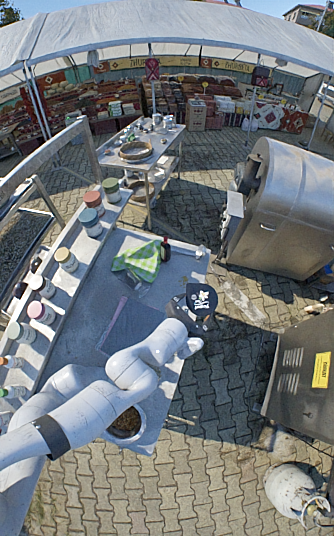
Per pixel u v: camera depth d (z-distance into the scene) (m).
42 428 0.150
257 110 3.483
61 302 0.553
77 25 1.780
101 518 0.755
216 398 1.290
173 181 2.642
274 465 0.904
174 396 1.323
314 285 1.628
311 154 0.957
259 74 2.022
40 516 0.708
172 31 1.715
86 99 3.351
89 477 0.953
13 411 0.376
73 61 3.785
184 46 3.758
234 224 1.220
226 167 2.850
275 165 0.966
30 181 0.663
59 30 1.713
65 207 2.475
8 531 0.061
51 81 4.289
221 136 3.538
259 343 1.491
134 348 0.336
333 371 0.619
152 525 0.730
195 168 2.821
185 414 1.242
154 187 1.905
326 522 0.549
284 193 1.012
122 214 2.330
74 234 0.689
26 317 0.528
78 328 0.810
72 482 0.915
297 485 0.627
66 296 0.563
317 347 0.816
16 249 0.759
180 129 1.863
